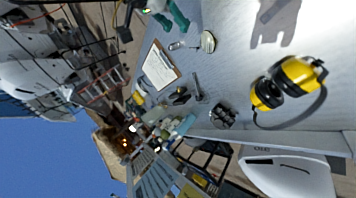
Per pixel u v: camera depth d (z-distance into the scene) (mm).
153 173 539
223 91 357
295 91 148
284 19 149
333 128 188
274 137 283
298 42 154
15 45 1341
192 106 557
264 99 196
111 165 5022
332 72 145
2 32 1205
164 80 562
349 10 103
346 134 168
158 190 403
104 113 7159
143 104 1216
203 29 258
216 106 407
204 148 2460
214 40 247
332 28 120
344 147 161
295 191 630
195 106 538
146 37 426
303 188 612
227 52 259
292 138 244
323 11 117
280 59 188
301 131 240
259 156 1019
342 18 110
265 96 190
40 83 1553
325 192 545
